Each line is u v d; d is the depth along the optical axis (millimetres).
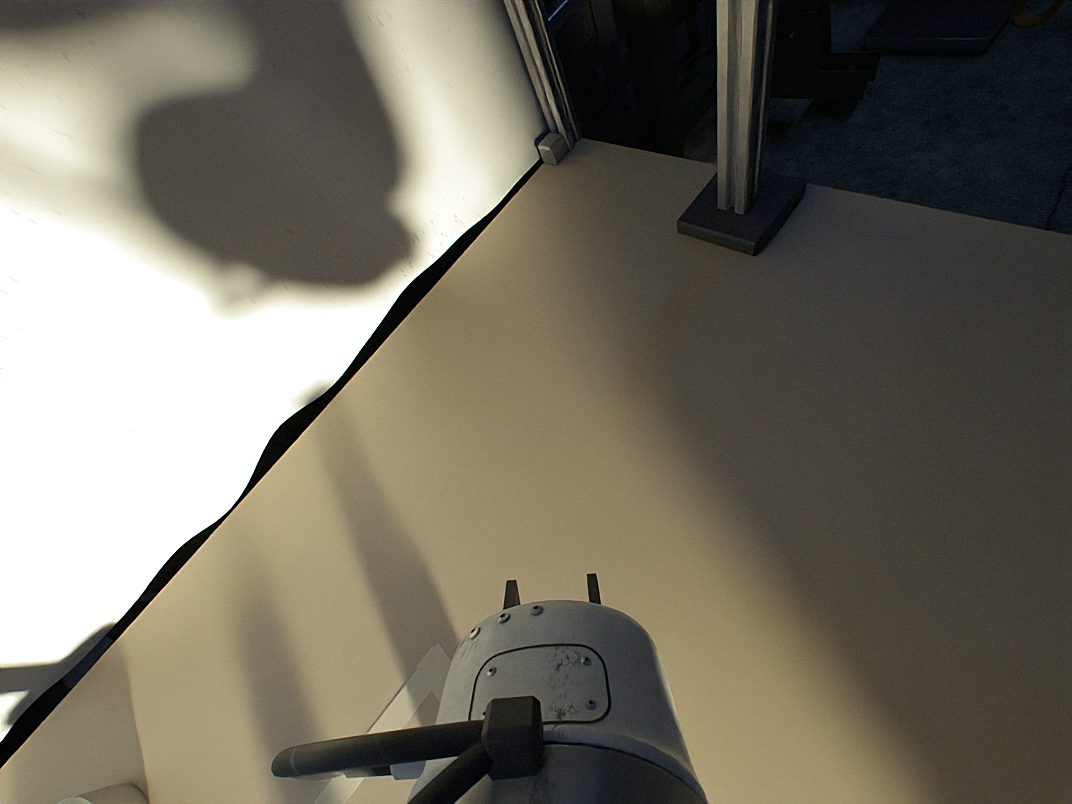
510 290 348
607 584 227
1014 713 159
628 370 277
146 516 318
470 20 309
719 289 279
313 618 283
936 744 162
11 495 258
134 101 227
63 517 286
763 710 184
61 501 277
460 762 85
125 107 225
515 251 366
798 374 238
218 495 345
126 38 216
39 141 209
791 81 1167
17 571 288
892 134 1159
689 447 242
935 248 240
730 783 178
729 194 280
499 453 286
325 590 289
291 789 241
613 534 237
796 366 240
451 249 1203
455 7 299
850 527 200
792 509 211
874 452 209
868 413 217
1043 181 968
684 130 1261
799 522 208
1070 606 165
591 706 111
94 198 229
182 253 264
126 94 224
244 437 358
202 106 247
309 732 251
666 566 221
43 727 328
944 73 1182
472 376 323
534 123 389
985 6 1224
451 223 389
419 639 251
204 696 288
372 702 245
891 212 259
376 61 283
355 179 317
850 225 265
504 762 86
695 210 298
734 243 280
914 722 167
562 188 379
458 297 367
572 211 361
